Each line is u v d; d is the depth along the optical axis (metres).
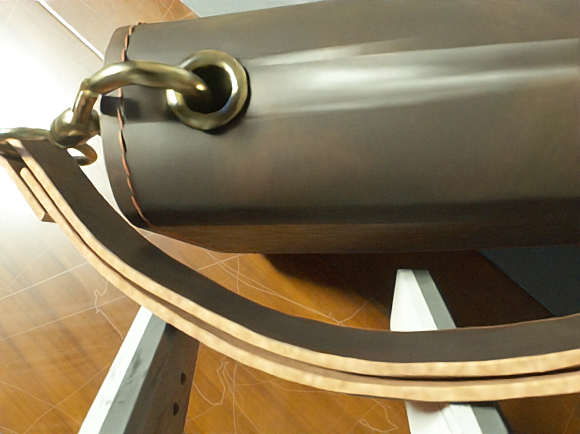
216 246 0.158
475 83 0.086
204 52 0.091
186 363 0.111
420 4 0.092
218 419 0.194
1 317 0.209
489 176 0.089
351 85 0.088
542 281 0.185
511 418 0.183
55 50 0.223
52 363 0.204
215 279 0.202
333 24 0.092
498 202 0.093
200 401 0.196
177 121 0.092
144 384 0.086
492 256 0.188
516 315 0.188
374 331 0.096
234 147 0.091
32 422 0.202
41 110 0.220
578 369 0.071
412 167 0.089
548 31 0.085
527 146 0.086
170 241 0.206
